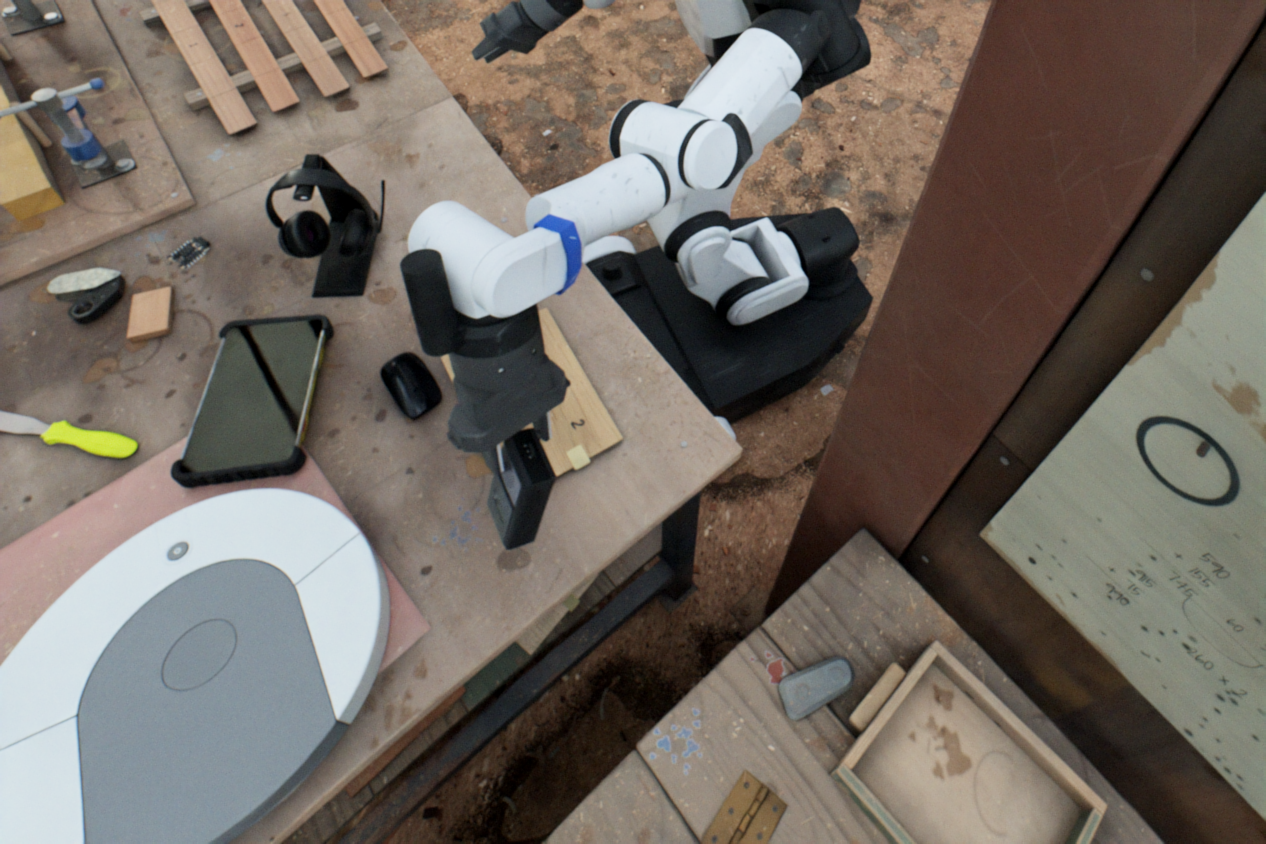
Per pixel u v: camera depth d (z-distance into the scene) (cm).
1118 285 65.8
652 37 288.3
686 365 189.6
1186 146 58.2
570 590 102.5
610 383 122.9
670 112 93.9
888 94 293.9
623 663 159.6
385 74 153.3
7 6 142.1
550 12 143.2
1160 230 60.8
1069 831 89.4
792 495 191.3
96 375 106.0
